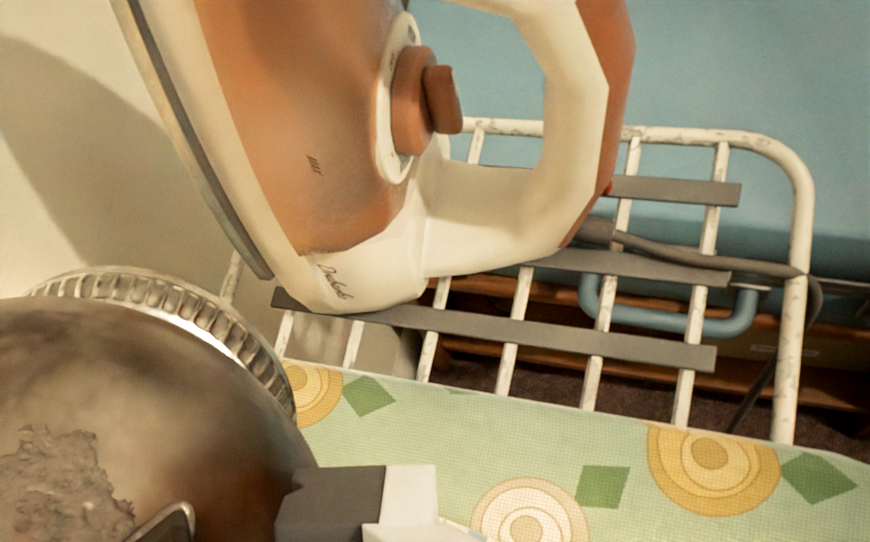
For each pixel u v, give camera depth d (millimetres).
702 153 667
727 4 698
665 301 808
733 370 1092
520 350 1188
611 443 360
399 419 393
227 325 142
